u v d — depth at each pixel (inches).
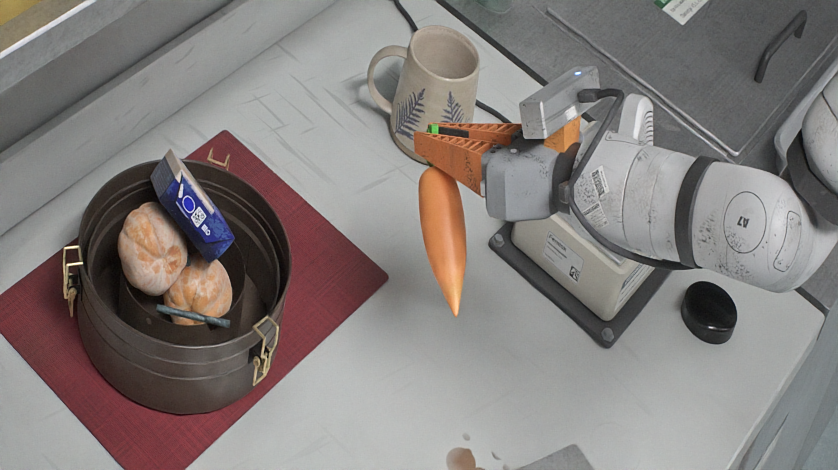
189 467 50.98
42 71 54.84
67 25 35.98
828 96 41.57
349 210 61.37
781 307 63.66
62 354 52.77
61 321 53.76
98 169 59.54
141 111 60.51
